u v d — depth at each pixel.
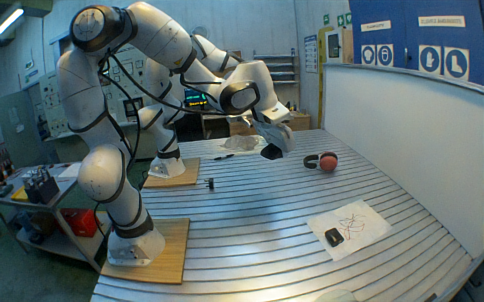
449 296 0.178
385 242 0.475
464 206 0.328
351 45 1.637
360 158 1.038
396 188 0.715
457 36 0.302
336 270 0.442
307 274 0.449
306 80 3.100
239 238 0.613
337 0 1.673
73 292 0.904
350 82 1.072
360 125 1.041
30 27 2.099
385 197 0.680
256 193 0.845
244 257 0.537
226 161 1.154
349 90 1.101
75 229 1.236
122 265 0.470
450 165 0.419
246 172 1.020
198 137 2.712
